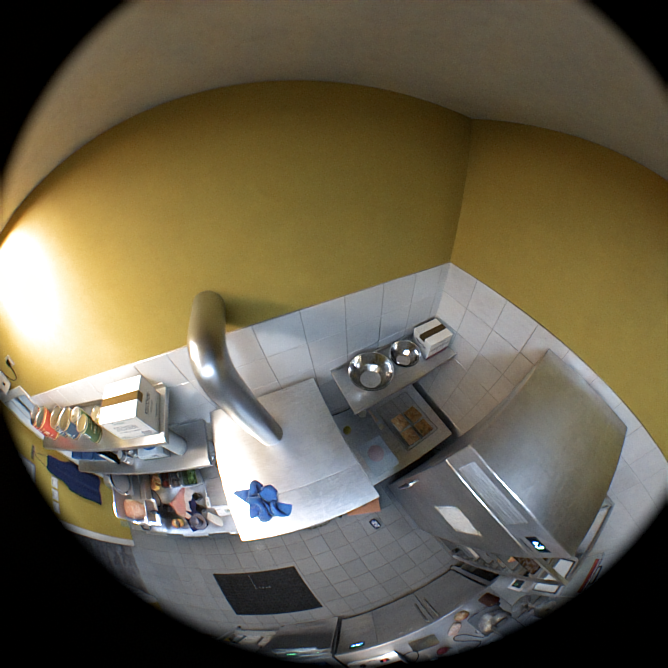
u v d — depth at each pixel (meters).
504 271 0.866
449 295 1.243
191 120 0.321
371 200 0.731
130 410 0.395
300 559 0.869
